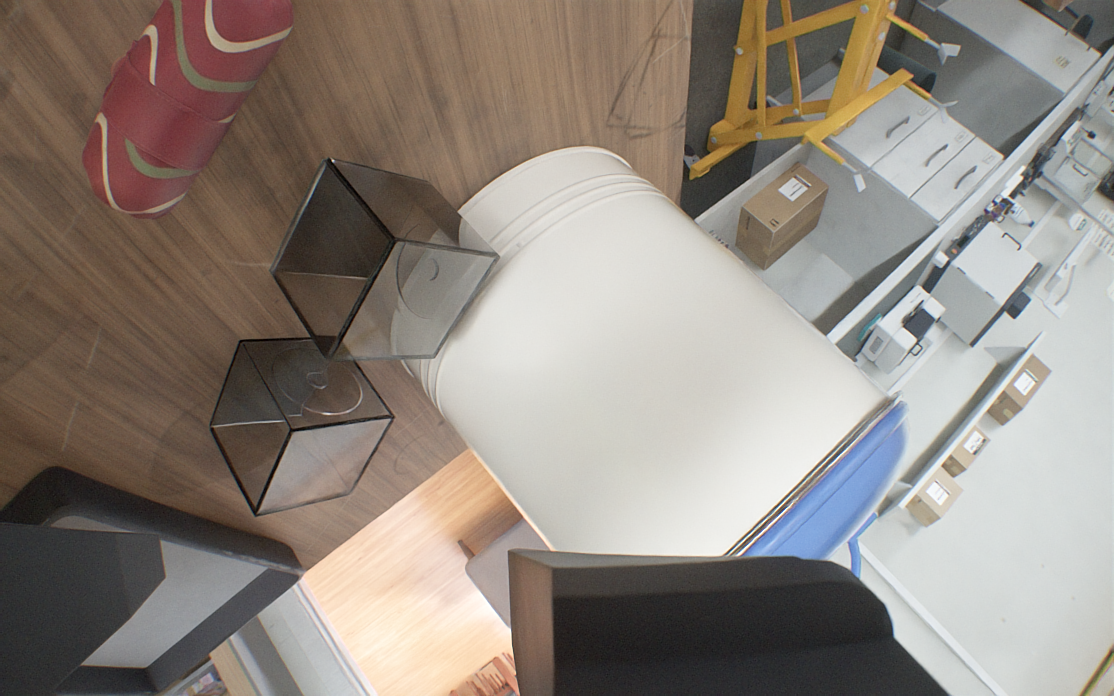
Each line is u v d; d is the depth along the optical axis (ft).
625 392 1.200
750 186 7.468
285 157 1.030
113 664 1.640
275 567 1.726
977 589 6.854
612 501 1.188
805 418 1.138
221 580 1.752
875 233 7.870
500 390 1.326
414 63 1.072
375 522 9.092
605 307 1.263
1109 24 9.454
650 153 1.766
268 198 1.063
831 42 8.065
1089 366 7.976
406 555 10.789
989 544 7.078
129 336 1.037
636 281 1.284
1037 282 8.655
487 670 26.607
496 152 1.372
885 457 1.137
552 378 1.260
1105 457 7.368
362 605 11.119
